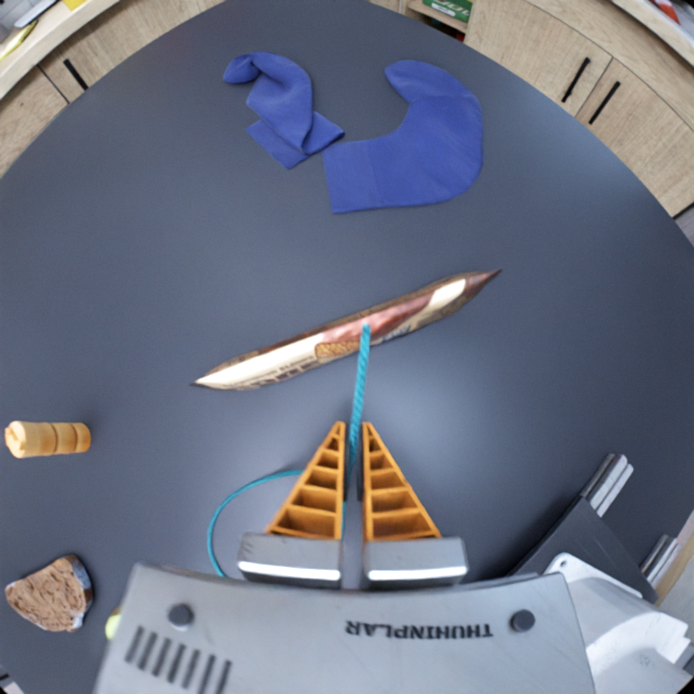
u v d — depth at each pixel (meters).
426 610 0.062
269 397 0.235
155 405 0.236
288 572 0.074
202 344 0.244
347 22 0.318
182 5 0.450
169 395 0.237
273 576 0.074
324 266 0.251
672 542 0.175
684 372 0.222
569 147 0.270
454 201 0.258
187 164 0.277
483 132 0.273
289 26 0.320
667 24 0.244
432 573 0.073
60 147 0.302
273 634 0.056
